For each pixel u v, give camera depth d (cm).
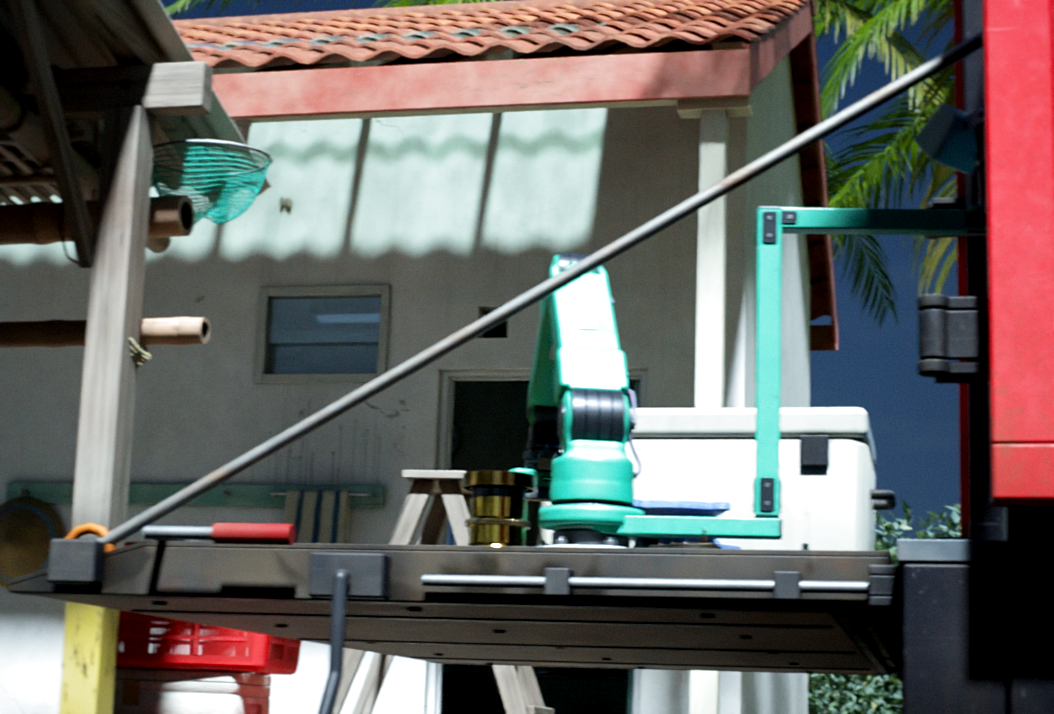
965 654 165.5
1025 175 162.8
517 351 769.1
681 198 766.6
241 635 500.7
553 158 782.8
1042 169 162.5
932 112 1445.0
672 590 181.5
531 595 186.0
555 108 667.3
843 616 189.5
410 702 749.1
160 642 504.1
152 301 811.5
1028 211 162.1
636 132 776.9
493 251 780.4
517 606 188.7
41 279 826.1
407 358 779.4
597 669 1087.6
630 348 758.5
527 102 654.5
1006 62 165.2
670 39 679.1
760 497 233.7
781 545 314.3
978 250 360.8
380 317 784.5
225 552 194.2
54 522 796.9
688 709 723.6
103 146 411.9
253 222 808.2
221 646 500.9
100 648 389.0
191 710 466.8
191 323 410.5
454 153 793.5
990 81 165.2
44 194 477.2
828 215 240.6
